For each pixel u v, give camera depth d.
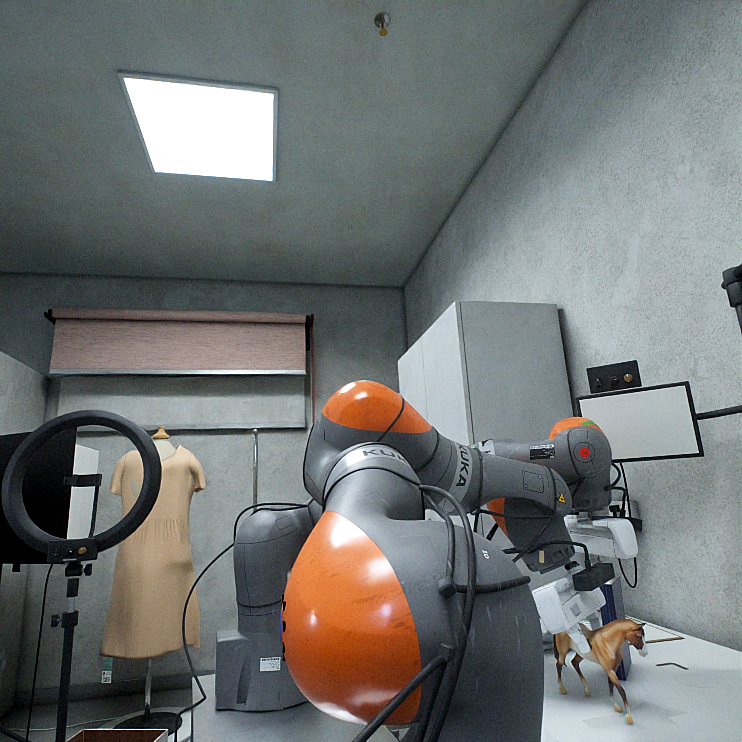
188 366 3.198
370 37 1.741
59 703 1.332
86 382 3.213
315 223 2.928
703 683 0.906
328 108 2.057
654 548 1.355
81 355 3.079
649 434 1.181
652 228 1.365
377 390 0.820
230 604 3.098
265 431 3.413
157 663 2.937
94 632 2.911
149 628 2.254
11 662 2.716
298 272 3.557
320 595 0.406
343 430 0.795
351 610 0.389
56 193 2.515
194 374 3.272
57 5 1.564
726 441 1.141
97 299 3.405
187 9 1.605
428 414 1.990
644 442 1.186
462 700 0.392
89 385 3.213
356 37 1.739
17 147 2.177
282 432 3.435
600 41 1.577
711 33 1.175
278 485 3.340
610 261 1.536
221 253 3.225
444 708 0.361
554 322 1.770
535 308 1.769
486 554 0.438
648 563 1.376
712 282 1.178
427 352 2.004
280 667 1.145
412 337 3.660
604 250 1.564
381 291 3.866
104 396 3.215
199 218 2.812
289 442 3.427
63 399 3.159
